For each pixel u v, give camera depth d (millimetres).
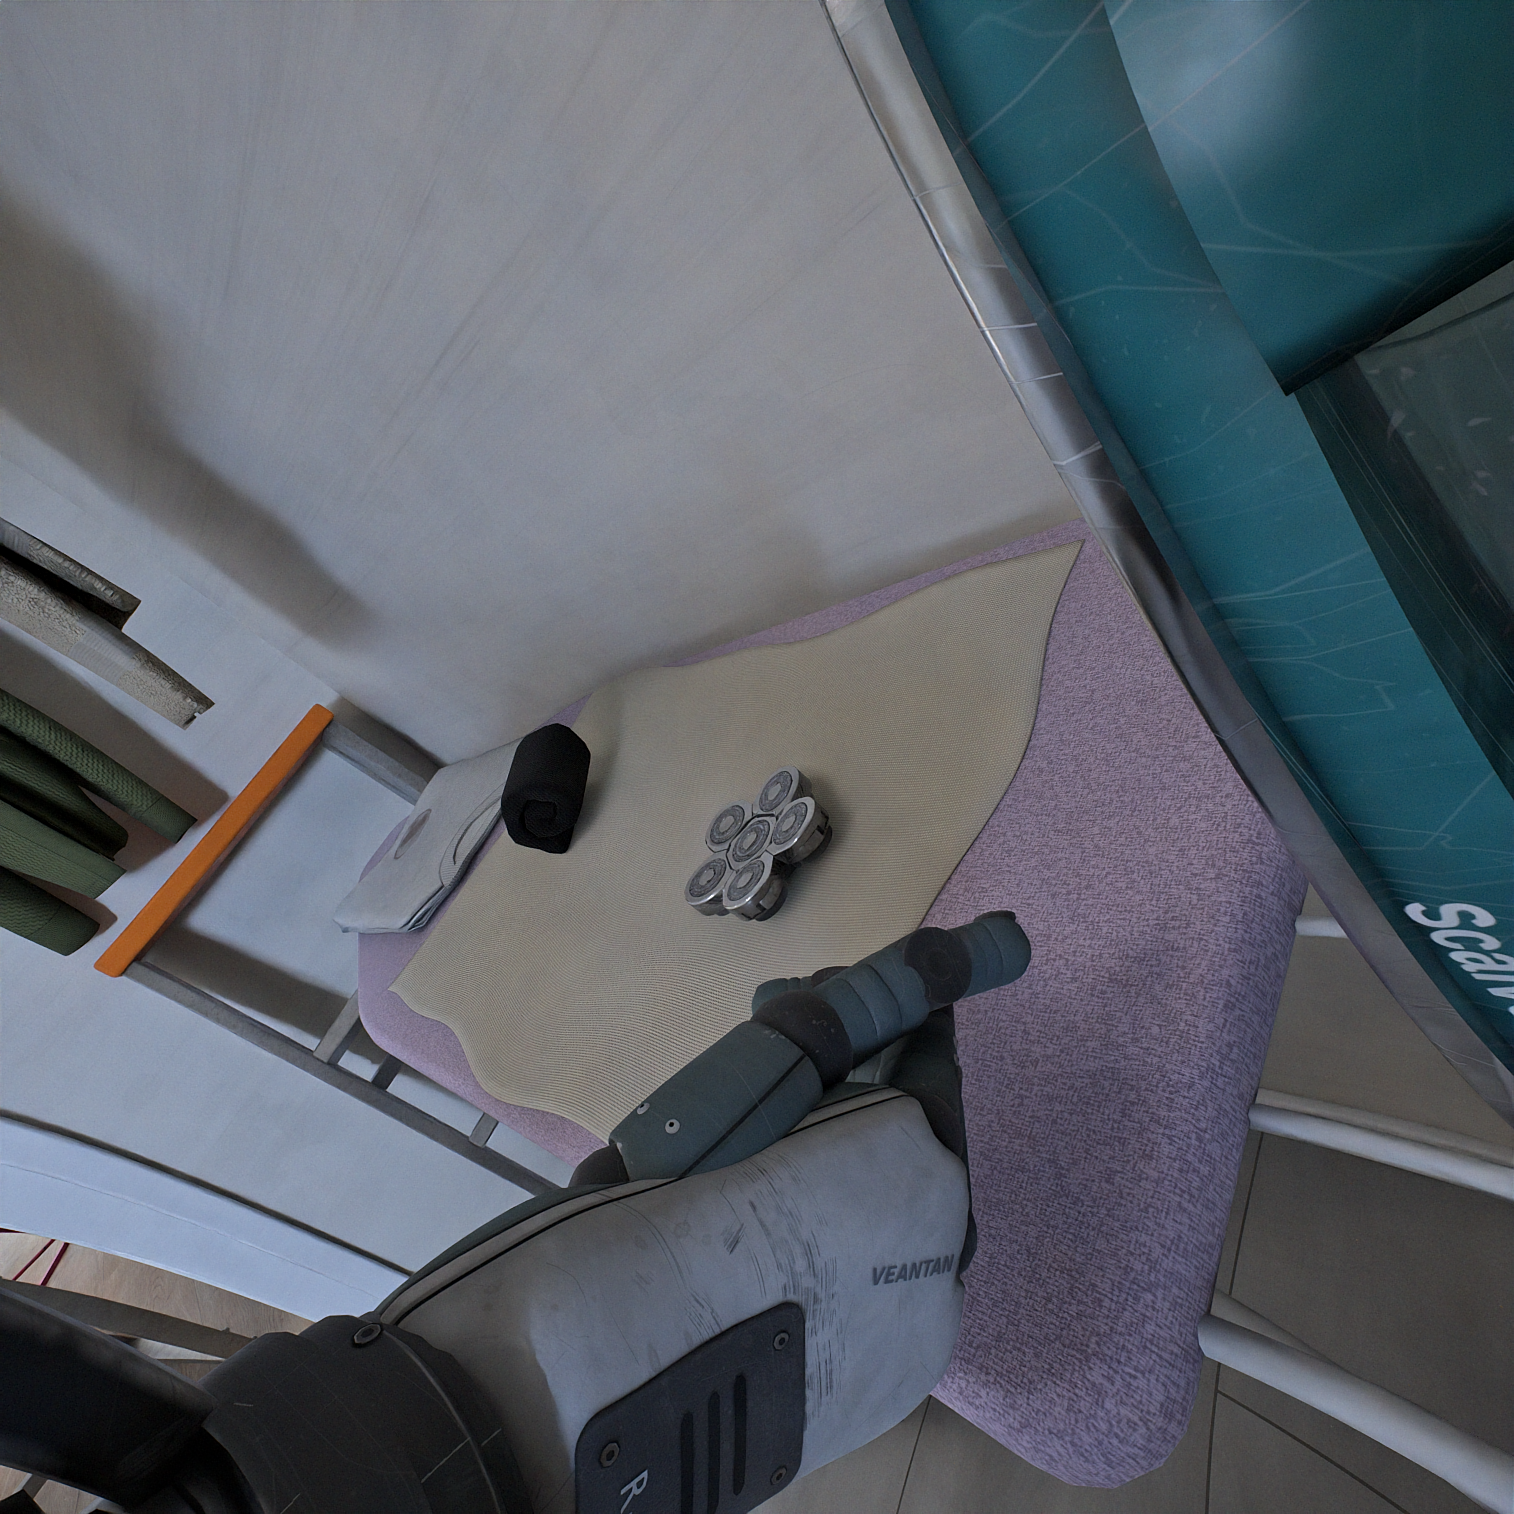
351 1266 1352
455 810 862
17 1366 108
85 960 1227
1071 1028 258
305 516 951
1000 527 522
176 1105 1267
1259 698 119
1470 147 83
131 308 778
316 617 1188
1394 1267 930
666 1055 389
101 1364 113
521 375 610
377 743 1454
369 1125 1397
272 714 1375
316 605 1152
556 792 594
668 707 658
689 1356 142
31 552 696
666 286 495
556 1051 459
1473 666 115
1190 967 244
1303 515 104
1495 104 82
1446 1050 144
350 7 459
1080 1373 205
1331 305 90
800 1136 168
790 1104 172
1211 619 115
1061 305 105
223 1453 117
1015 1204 238
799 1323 153
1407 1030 764
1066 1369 206
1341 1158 1003
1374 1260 941
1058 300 105
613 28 401
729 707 578
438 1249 1435
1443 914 115
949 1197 173
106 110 605
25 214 744
